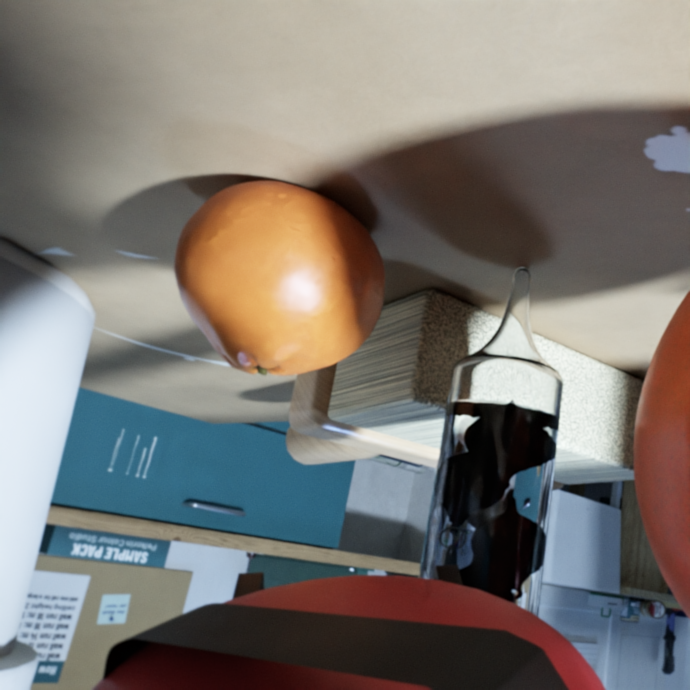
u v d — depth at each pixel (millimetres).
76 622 2058
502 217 221
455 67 159
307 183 217
